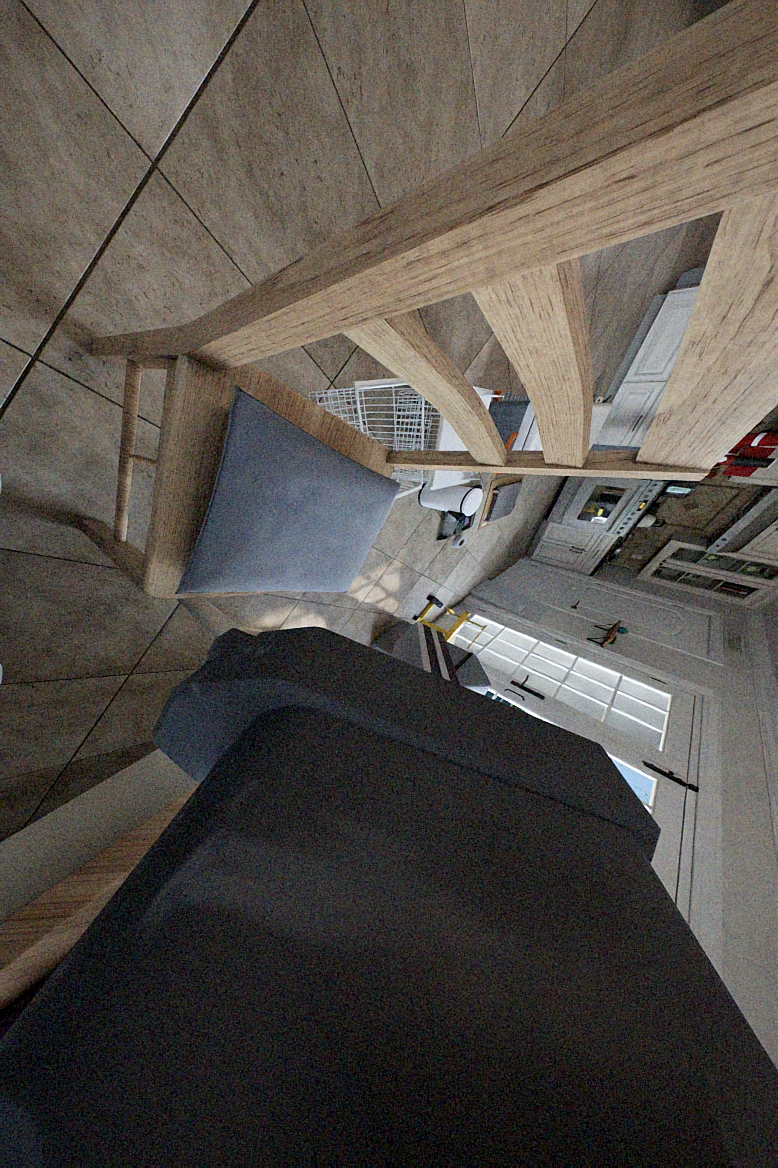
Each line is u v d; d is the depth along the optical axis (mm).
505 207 121
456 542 2089
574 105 105
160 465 355
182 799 322
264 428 342
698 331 180
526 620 2859
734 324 169
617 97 99
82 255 466
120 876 269
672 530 3376
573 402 278
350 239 168
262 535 404
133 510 695
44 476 567
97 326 513
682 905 1222
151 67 422
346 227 681
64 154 413
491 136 792
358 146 620
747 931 1162
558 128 109
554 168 110
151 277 525
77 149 417
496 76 723
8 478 537
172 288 549
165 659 982
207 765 64
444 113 692
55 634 723
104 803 346
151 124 446
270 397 386
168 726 58
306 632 66
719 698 2093
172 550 408
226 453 349
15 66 363
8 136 382
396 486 587
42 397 514
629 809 60
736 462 2181
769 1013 1003
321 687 52
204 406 343
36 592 654
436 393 310
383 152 653
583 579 3607
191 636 1004
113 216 466
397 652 129
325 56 525
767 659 2402
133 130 438
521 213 122
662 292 2292
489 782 53
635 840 56
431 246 143
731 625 2856
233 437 341
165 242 515
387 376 978
